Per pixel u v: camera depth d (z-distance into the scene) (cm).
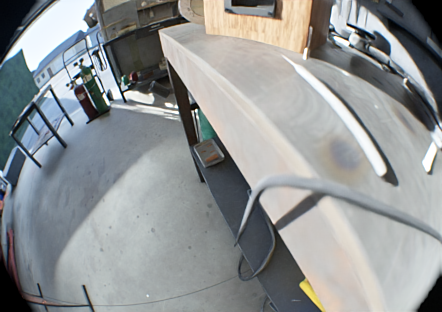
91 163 124.4
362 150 7.2
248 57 14.2
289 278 43.3
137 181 113.1
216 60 13.8
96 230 87.6
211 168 71.4
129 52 168.9
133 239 87.3
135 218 96.2
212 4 17.1
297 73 12.3
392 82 18.2
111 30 125.0
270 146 9.5
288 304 36.8
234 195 63.9
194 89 21.9
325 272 7.2
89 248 77.9
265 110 9.0
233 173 69.7
